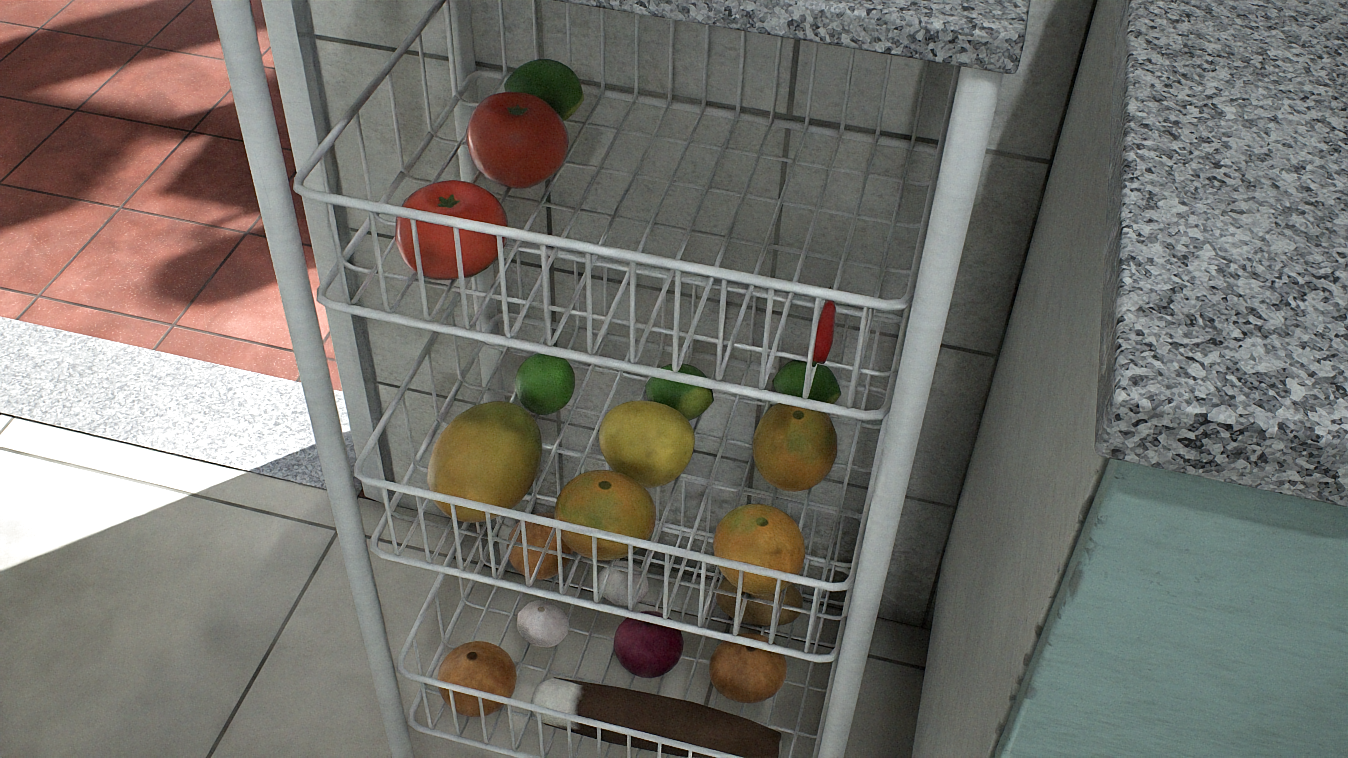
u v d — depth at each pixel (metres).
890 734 1.314
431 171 1.147
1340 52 0.582
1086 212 0.697
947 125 0.821
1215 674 0.527
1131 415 0.428
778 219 1.085
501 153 0.870
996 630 0.712
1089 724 0.571
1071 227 0.755
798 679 1.356
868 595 0.860
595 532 0.903
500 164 0.875
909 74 0.964
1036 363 0.795
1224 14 0.603
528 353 1.156
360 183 1.179
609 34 1.007
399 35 1.058
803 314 1.148
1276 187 0.508
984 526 0.918
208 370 1.649
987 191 1.015
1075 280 0.683
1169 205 0.498
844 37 0.585
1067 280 0.720
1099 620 0.522
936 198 0.643
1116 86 0.591
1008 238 1.039
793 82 0.994
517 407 1.023
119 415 1.590
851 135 0.963
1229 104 0.549
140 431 1.572
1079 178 0.767
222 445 1.560
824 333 0.795
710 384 0.775
